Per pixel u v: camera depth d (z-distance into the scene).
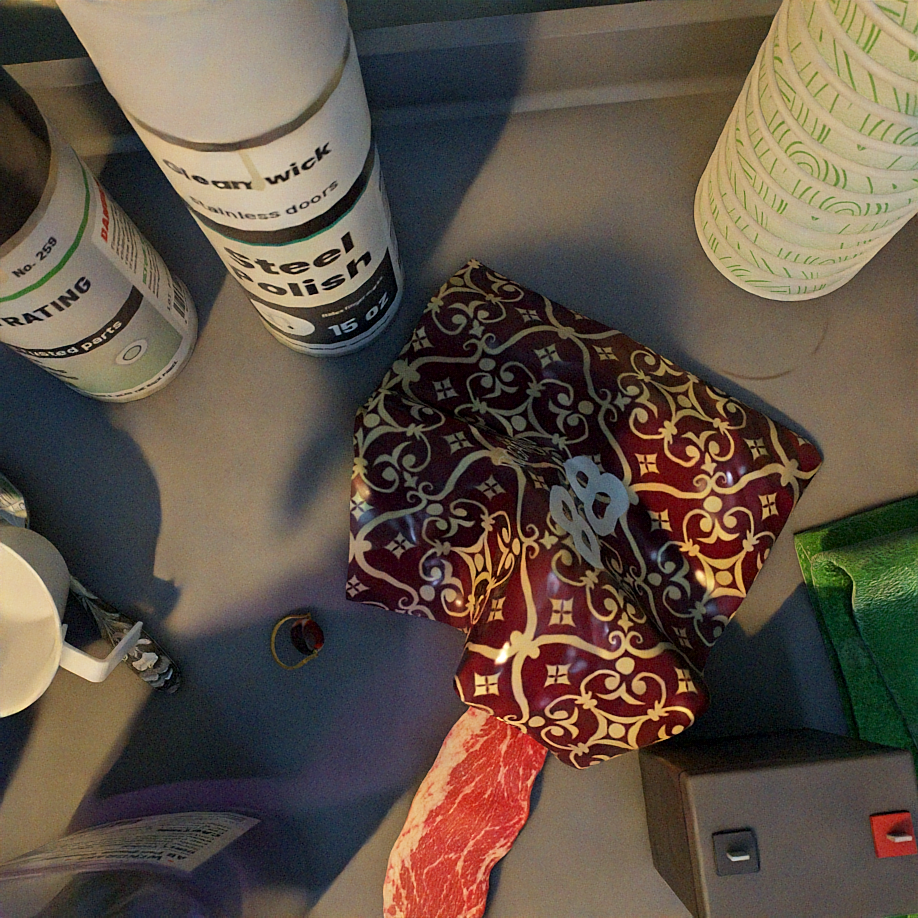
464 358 0.417
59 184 0.297
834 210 0.357
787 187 0.359
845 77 0.294
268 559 0.420
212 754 0.406
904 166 0.323
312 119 0.262
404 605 0.413
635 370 0.413
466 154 0.453
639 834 0.401
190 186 0.286
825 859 0.304
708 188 0.427
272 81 0.238
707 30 0.422
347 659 0.413
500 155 0.453
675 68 0.447
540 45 0.419
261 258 0.328
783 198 0.361
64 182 0.300
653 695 0.368
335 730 0.408
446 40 0.413
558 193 0.450
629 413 0.405
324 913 0.395
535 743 0.397
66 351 0.364
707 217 0.426
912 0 0.256
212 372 0.435
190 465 0.428
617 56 0.433
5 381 0.434
